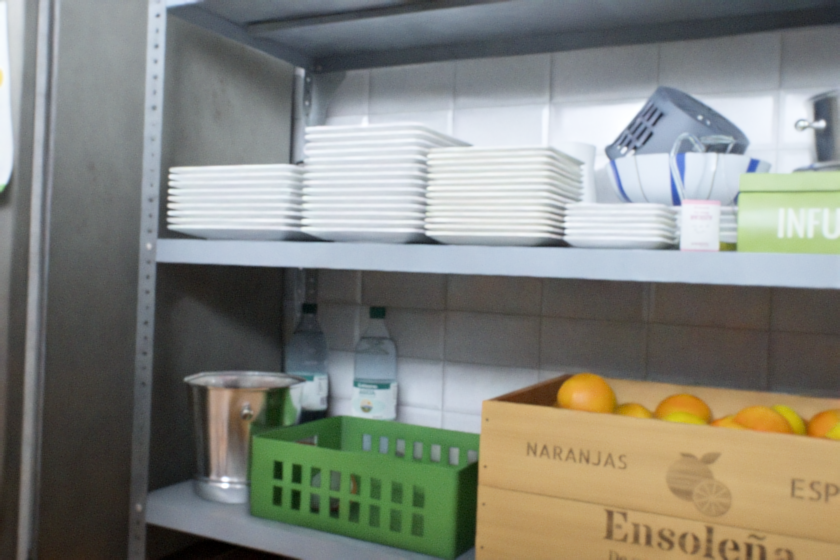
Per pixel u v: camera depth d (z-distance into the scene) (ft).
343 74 5.687
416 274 5.512
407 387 5.529
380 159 3.803
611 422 3.314
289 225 4.150
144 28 4.554
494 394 5.241
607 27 4.825
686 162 3.822
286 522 4.075
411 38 5.214
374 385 5.216
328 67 5.751
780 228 3.025
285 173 4.073
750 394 4.227
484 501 3.558
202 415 4.390
